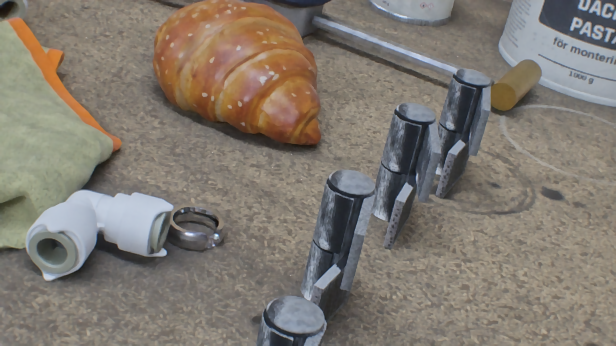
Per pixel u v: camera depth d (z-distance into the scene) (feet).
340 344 1.280
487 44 2.361
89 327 1.214
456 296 1.425
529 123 2.007
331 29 2.138
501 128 1.959
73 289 1.271
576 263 1.569
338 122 1.841
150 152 1.611
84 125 1.531
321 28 2.152
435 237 1.554
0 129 1.466
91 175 1.462
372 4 2.415
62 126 1.502
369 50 2.181
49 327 1.200
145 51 1.947
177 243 1.392
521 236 1.608
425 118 1.490
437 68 2.056
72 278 1.290
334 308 1.313
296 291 1.360
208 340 1.236
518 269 1.520
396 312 1.363
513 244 1.582
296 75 1.706
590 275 1.545
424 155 1.483
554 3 2.138
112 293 1.279
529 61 2.112
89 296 1.265
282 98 1.670
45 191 1.322
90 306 1.249
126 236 1.319
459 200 1.672
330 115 1.860
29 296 1.242
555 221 1.674
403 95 2.005
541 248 1.588
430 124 1.498
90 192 1.351
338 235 1.284
